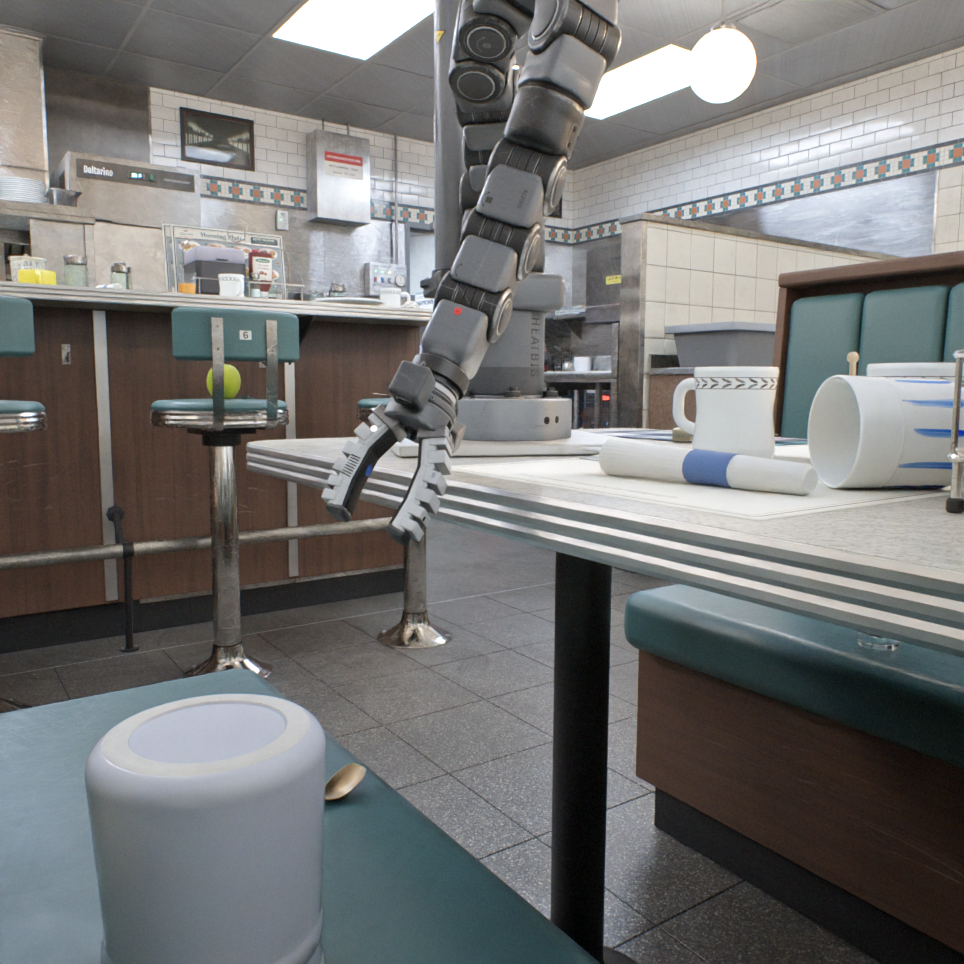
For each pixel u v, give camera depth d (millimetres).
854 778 1182
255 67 5046
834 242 5381
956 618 331
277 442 1049
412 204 6536
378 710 2123
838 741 1200
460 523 634
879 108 5085
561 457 852
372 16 4342
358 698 2203
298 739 481
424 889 604
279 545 2996
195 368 2770
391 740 1944
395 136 6347
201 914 439
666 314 3660
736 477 581
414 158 6509
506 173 629
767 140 5751
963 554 367
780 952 1222
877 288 1566
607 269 6122
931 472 569
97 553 2471
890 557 359
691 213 6344
